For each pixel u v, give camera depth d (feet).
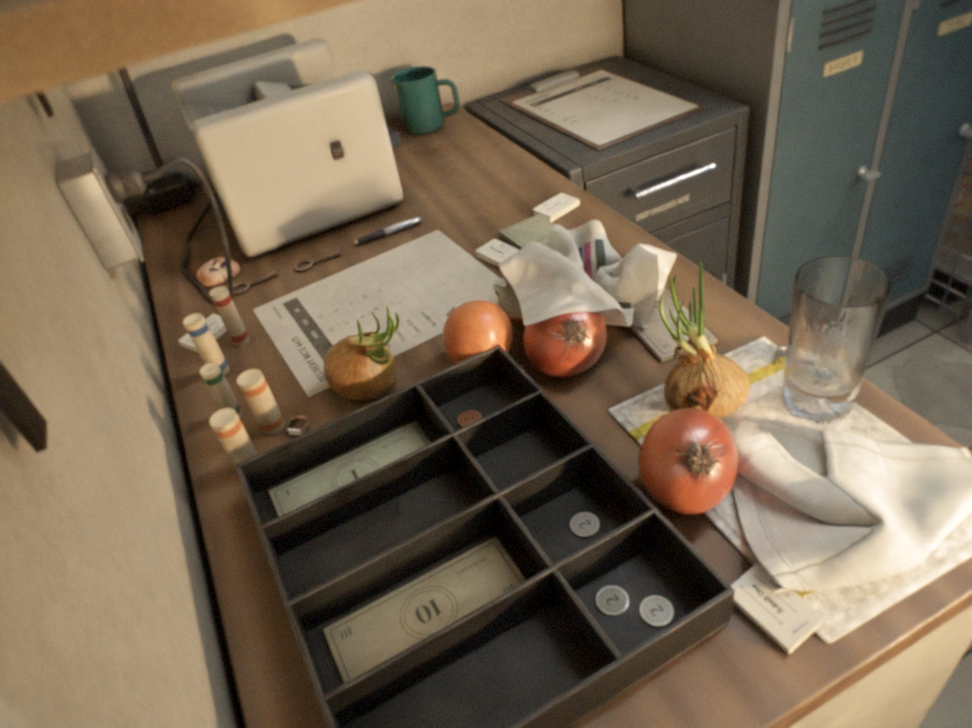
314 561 1.995
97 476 1.531
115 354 2.196
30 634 0.964
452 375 2.348
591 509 1.992
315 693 1.717
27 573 1.032
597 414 2.283
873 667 1.628
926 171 4.881
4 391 1.092
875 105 4.289
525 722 1.451
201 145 2.966
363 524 2.069
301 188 3.248
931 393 5.370
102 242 2.563
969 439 4.999
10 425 1.197
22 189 1.931
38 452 1.164
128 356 2.372
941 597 1.667
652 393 2.301
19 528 1.068
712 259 4.493
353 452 2.277
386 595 1.864
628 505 1.930
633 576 1.816
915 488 1.845
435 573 1.893
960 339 5.754
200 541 2.242
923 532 1.739
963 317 5.943
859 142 4.408
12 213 1.741
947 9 4.114
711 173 4.086
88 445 1.562
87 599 1.202
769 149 4.095
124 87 3.600
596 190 3.785
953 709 3.711
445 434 2.188
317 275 3.179
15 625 0.936
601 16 4.702
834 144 4.316
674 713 1.562
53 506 1.230
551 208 3.266
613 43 4.852
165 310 3.146
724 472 1.807
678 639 1.596
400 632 1.778
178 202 3.939
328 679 1.725
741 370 2.085
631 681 1.597
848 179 4.555
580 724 1.574
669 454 1.802
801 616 1.644
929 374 5.518
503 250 3.055
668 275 2.794
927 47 4.214
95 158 2.524
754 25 3.770
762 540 1.791
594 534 1.927
